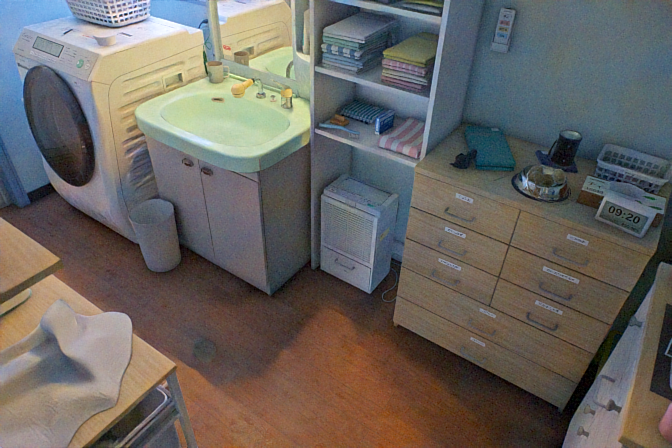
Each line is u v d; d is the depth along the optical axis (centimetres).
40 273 79.2
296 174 228.4
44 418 105.2
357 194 233.0
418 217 191.1
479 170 177.5
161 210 260.6
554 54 175.1
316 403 203.1
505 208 166.7
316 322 237.6
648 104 166.1
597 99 174.4
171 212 257.6
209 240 253.9
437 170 176.7
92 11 241.2
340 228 240.7
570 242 159.2
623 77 166.4
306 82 230.5
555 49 174.1
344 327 235.6
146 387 113.2
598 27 163.3
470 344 210.1
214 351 222.5
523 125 194.6
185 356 219.9
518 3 173.6
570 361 183.6
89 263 266.2
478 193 169.1
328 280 260.7
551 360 188.7
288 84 244.7
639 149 174.7
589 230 152.7
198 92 249.3
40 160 304.3
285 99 232.9
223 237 244.2
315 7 184.0
